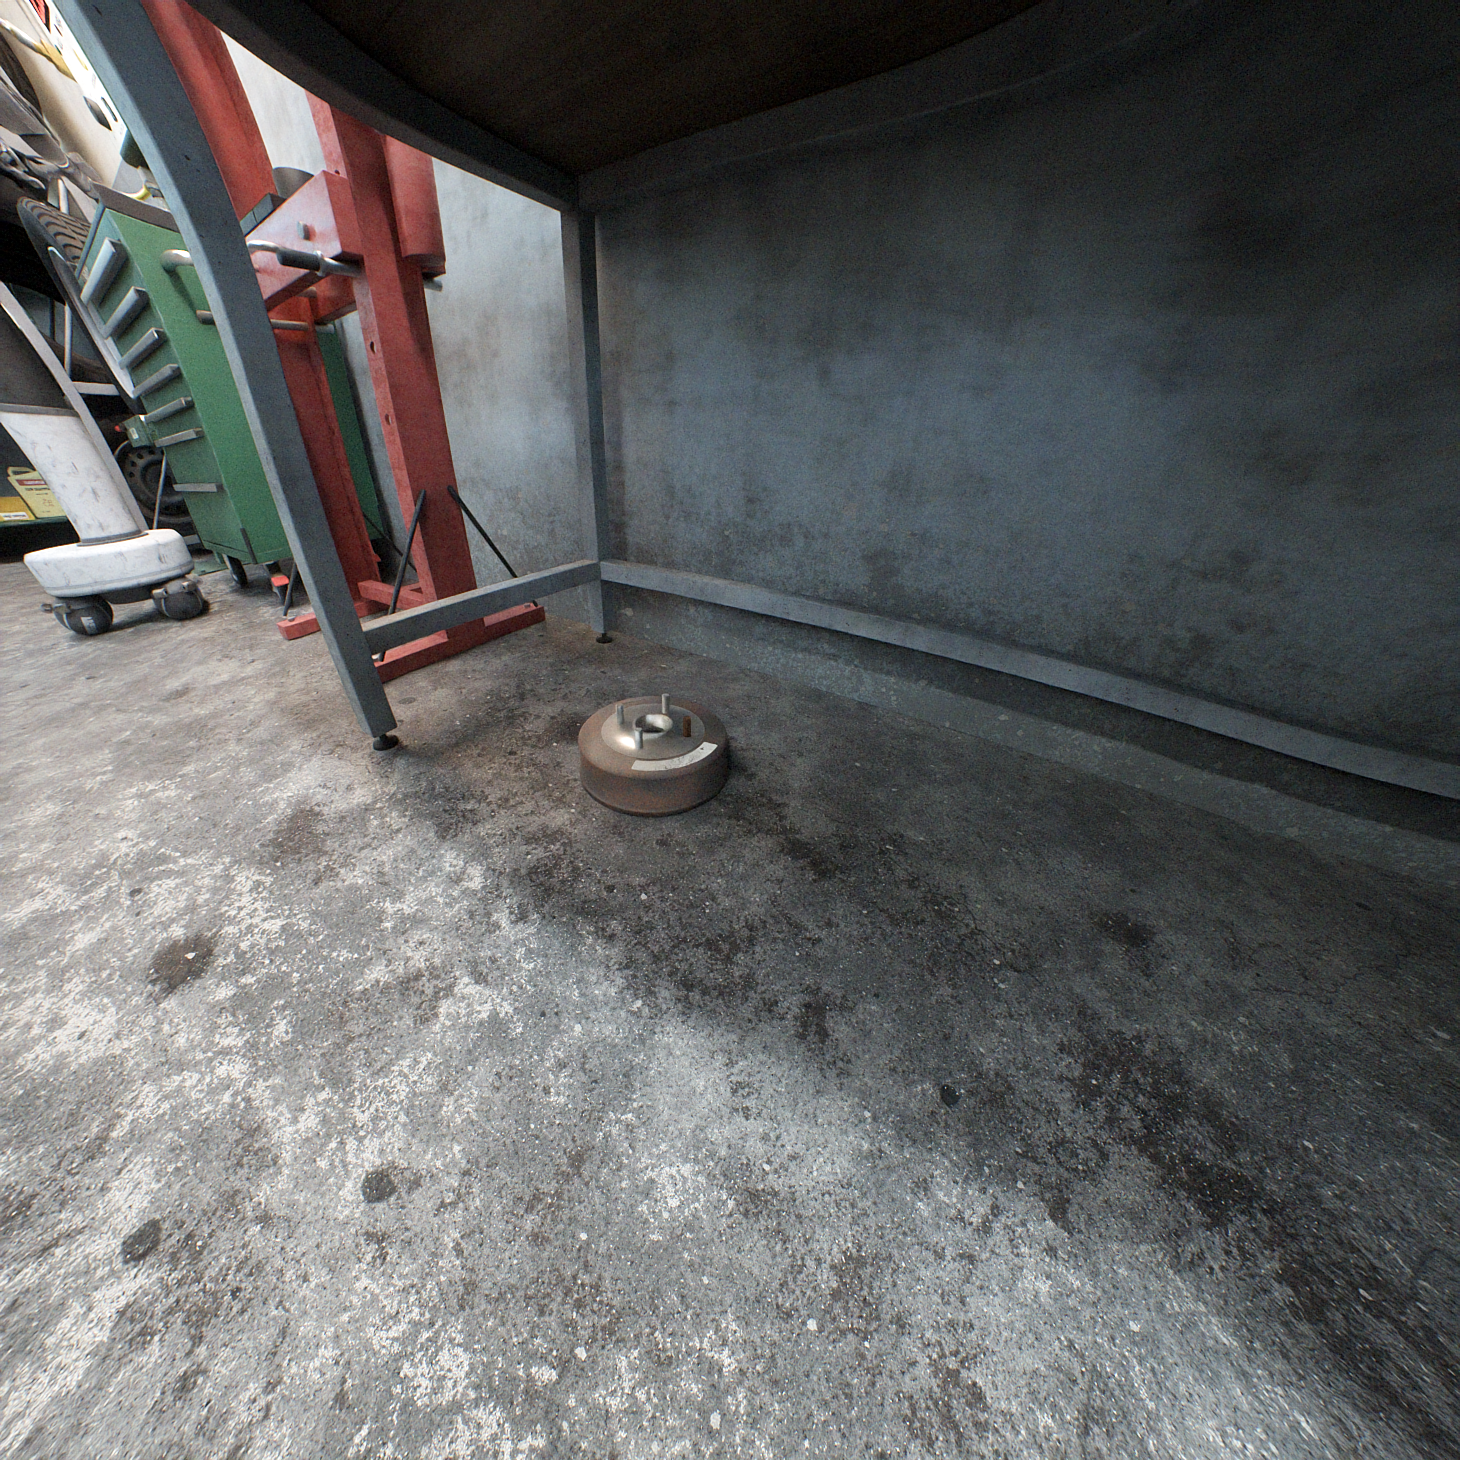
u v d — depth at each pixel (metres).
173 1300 0.238
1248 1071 0.357
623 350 0.846
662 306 0.767
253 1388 0.215
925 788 0.709
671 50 0.419
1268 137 0.377
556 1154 0.329
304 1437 0.204
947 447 0.656
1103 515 0.589
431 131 0.484
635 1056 0.392
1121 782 0.747
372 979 0.434
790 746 0.796
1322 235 0.383
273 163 1.067
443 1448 0.203
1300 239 0.389
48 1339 0.229
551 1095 0.364
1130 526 0.577
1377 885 0.535
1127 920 0.504
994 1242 0.278
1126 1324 0.240
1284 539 0.487
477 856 0.574
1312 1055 0.367
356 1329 0.235
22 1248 0.253
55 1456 0.206
